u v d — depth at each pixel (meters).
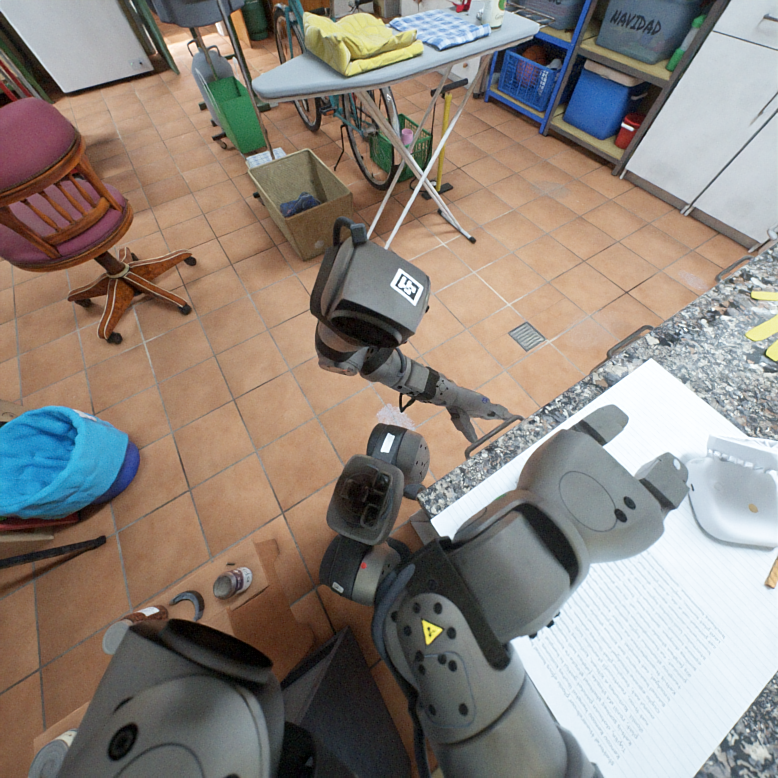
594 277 1.673
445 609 0.142
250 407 1.380
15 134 0.921
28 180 0.982
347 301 0.184
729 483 0.336
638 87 1.882
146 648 0.118
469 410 0.540
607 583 0.318
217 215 2.019
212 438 1.319
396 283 0.202
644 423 0.394
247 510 1.182
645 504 0.187
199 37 1.897
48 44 2.619
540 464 0.196
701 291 1.606
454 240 1.841
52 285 1.769
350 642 0.930
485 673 0.130
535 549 0.147
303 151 1.805
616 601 0.311
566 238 1.819
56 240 1.145
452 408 0.537
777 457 0.274
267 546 1.042
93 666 0.982
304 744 0.156
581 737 0.268
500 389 1.383
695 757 0.260
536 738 0.123
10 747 0.903
